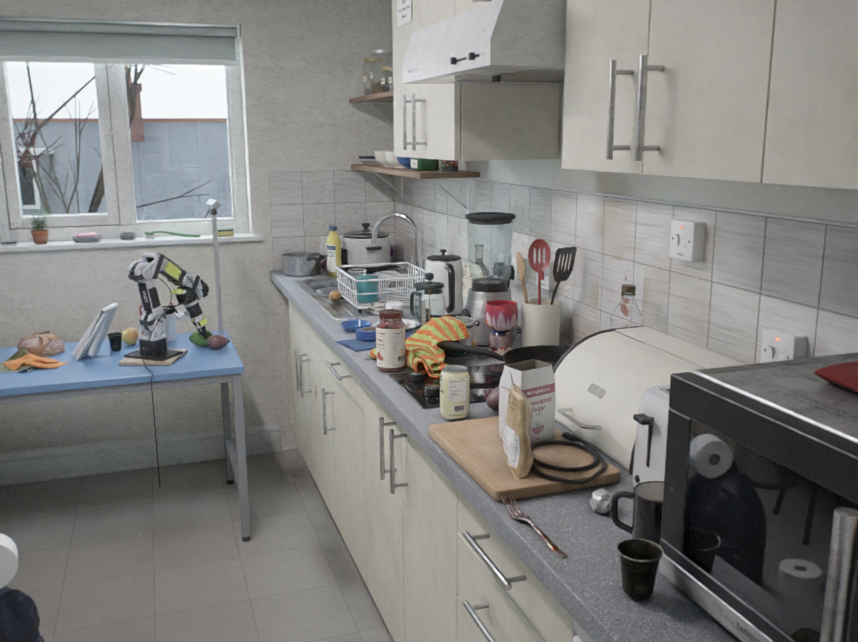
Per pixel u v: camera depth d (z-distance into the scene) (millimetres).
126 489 3698
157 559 3082
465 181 3135
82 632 2631
